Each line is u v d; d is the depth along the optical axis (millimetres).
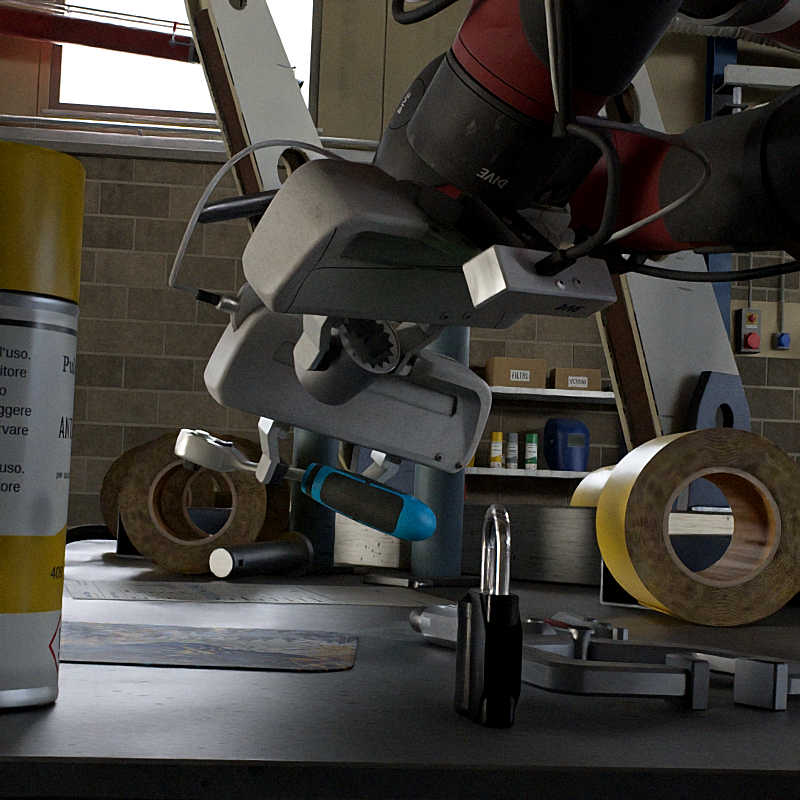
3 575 515
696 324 1429
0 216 520
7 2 8154
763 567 1023
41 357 527
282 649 749
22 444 521
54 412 532
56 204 533
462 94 742
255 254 763
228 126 1651
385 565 1655
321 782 444
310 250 739
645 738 515
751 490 1049
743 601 1021
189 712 533
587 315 787
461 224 781
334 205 738
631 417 1409
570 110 726
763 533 1051
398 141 950
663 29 730
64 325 537
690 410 1398
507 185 758
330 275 766
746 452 1028
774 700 597
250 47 1632
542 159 754
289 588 1240
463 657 547
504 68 725
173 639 778
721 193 877
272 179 1651
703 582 1020
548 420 8474
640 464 1039
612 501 1069
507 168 751
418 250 795
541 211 851
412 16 754
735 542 1112
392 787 446
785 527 1026
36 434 525
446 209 810
